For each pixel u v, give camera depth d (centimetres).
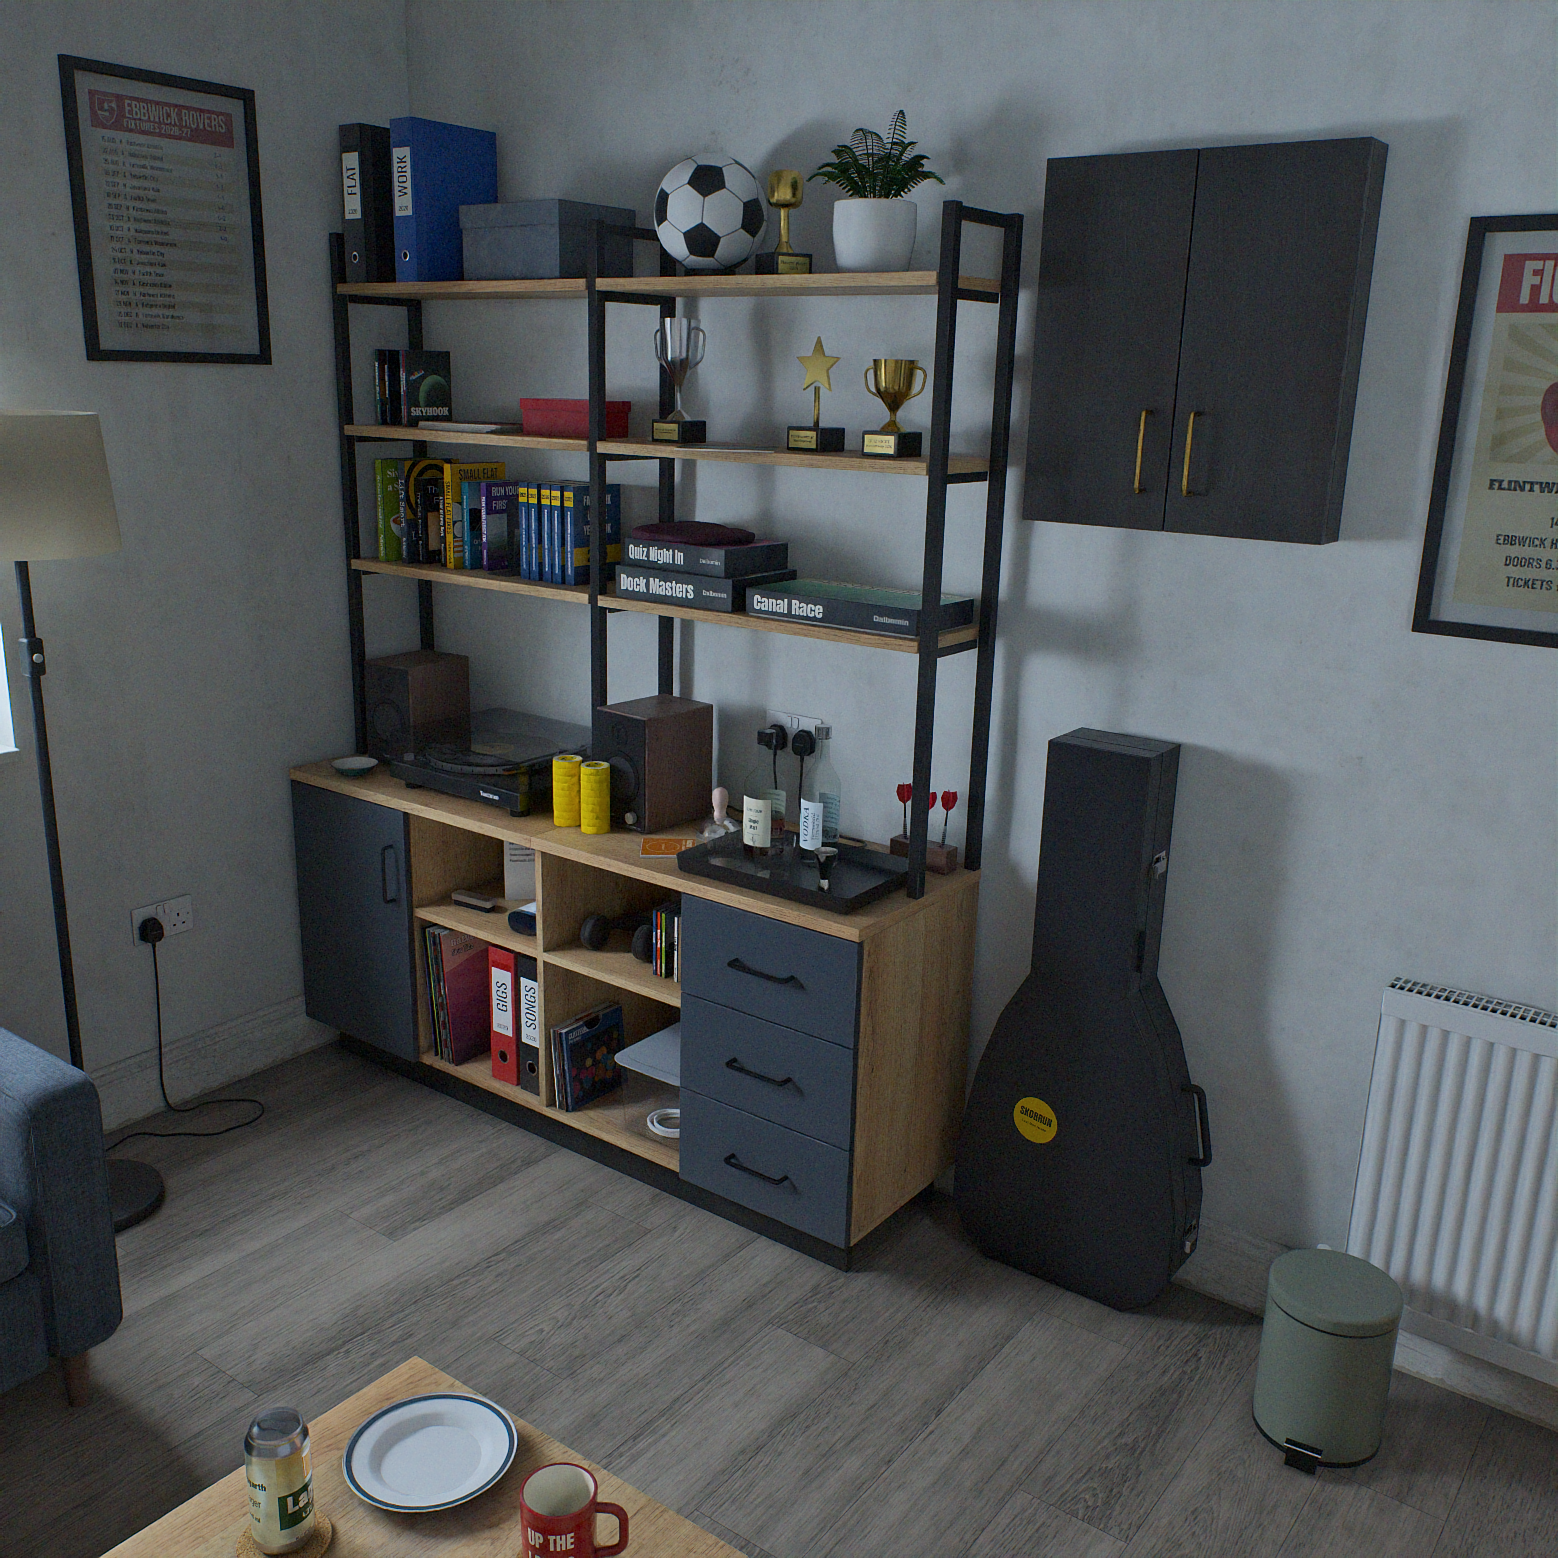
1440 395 226.8
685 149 301.3
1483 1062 233.5
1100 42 246.9
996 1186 285.6
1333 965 254.9
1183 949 271.2
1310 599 244.7
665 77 300.7
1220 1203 277.1
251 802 345.4
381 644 367.7
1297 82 230.0
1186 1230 270.0
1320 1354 232.1
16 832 301.4
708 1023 283.4
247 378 324.8
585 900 318.8
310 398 338.6
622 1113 319.0
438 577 332.0
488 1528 163.6
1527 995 236.9
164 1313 267.0
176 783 328.8
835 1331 267.0
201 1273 279.0
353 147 321.0
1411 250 225.2
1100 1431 243.4
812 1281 281.6
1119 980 260.6
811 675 309.2
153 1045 336.1
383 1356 257.1
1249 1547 219.9
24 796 301.4
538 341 336.1
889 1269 286.0
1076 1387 253.9
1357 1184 250.5
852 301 285.2
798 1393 250.5
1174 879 269.4
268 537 336.3
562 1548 153.0
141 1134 327.9
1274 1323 238.5
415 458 348.1
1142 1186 266.2
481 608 365.5
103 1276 234.3
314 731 356.2
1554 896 231.5
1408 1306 249.3
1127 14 243.3
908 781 300.0
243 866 346.9
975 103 262.1
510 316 339.8
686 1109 291.8
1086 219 245.2
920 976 278.4
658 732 302.0
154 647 318.6
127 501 307.7
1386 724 241.5
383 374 343.5
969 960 294.0
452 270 324.5
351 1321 266.2
